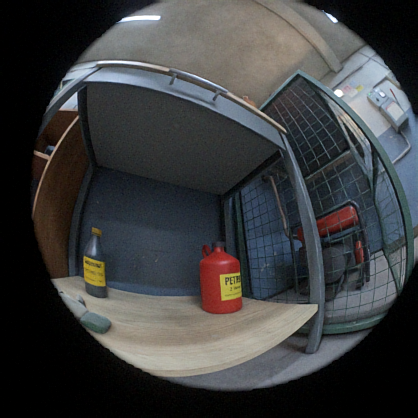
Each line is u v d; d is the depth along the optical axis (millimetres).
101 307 118
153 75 239
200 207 727
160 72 260
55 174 155
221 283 325
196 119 329
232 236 754
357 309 154
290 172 427
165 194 646
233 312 289
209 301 302
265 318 223
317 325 175
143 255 460
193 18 617
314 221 335
